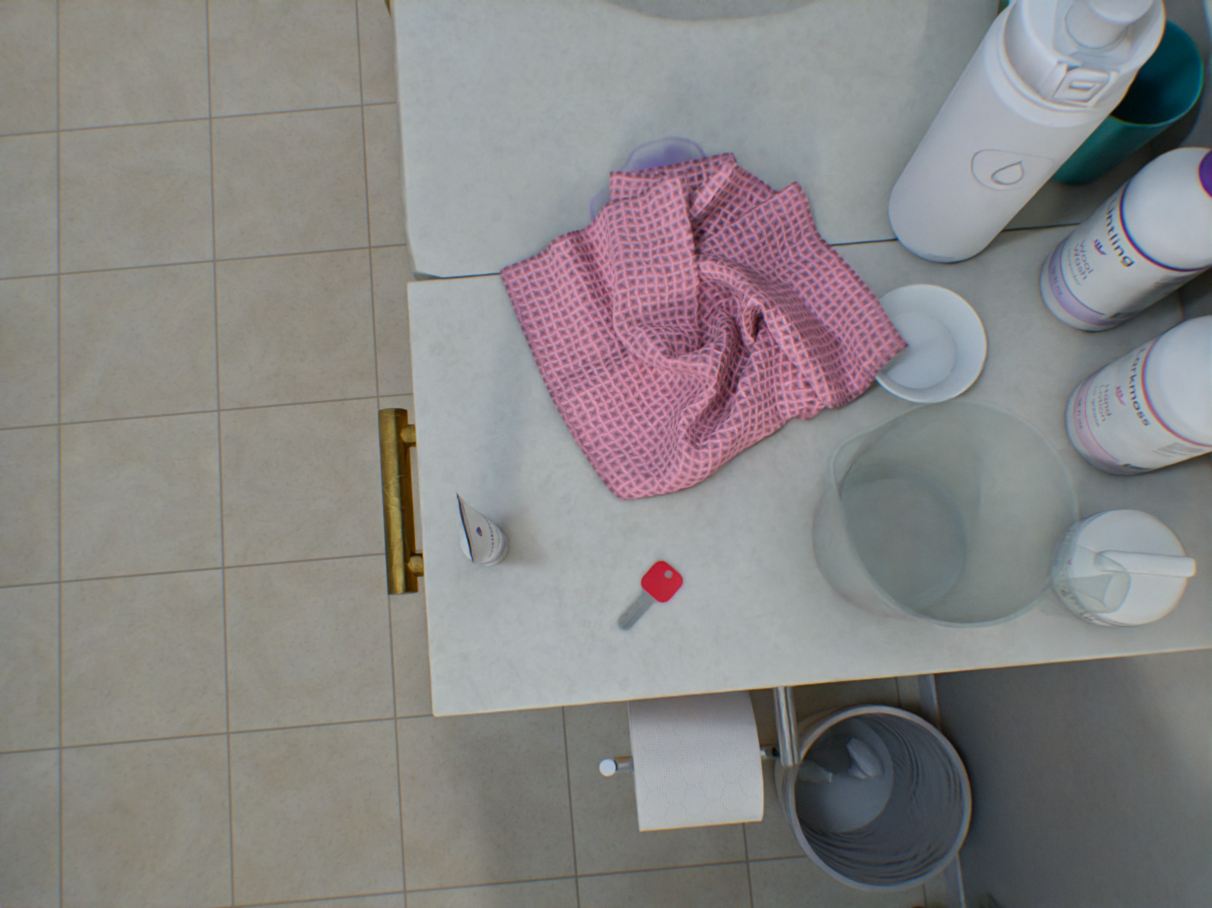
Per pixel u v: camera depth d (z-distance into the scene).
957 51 0.750
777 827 1.451
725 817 0.855
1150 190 0.580
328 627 1.500
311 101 1.633
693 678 0.680
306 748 1.473
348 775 1.467
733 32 0.754
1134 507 0.696
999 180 0.595
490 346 0.717
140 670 1.493
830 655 0.682
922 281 0.723
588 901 1.437
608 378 0.702
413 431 0.786
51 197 1.611
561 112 0.745
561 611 0.688
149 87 1.639
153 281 1.587
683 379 0.693
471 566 0.693
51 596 1.511
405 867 1.446
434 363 0.716
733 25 0.756
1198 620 0.684
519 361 0.716
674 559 0.693
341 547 1.519
